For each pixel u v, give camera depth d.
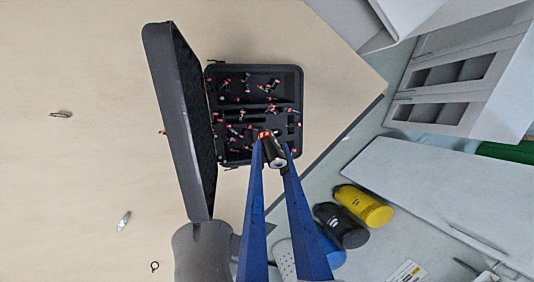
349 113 0.746
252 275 0.074
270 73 0.553
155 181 0.627
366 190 2.036
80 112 0.510
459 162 1.180
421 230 1.474
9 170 0.511
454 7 1.071
